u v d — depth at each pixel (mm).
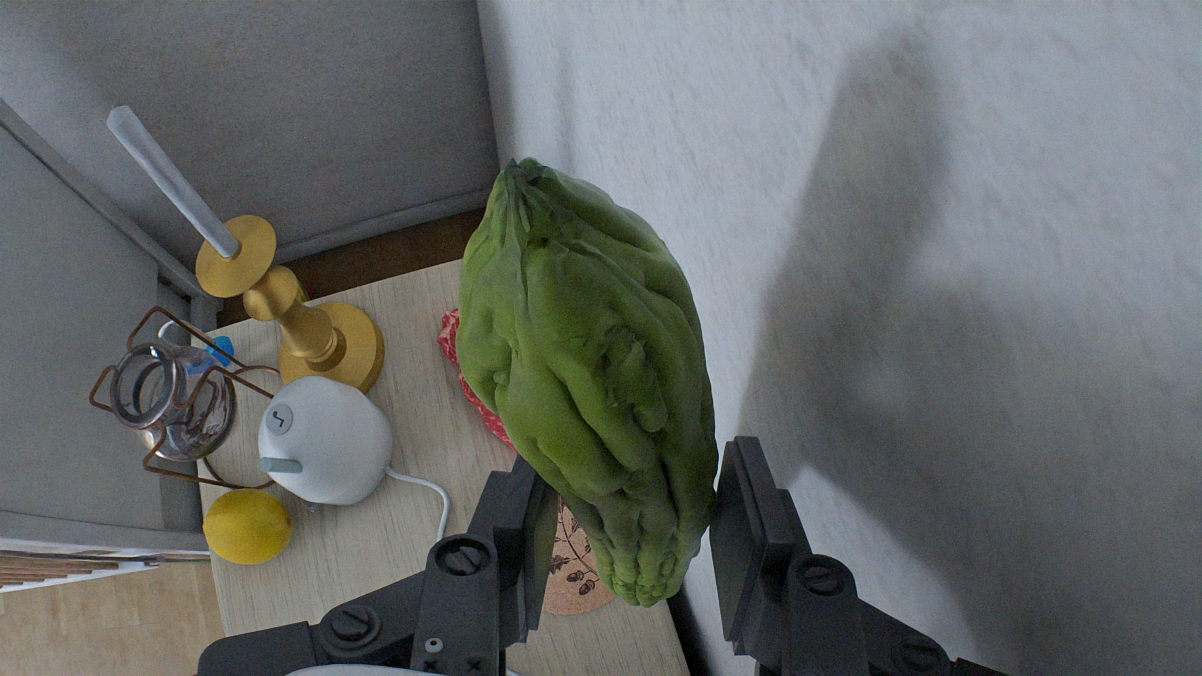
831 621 75
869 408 112
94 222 745
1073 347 58
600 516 97
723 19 125
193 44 662
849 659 67
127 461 727
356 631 73
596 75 253
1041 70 51
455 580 82
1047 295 61
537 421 57
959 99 66
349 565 351
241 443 375
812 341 130
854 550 130
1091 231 51
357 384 384
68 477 577
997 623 79
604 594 351
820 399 133
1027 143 57
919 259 86
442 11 797
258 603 334
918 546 102
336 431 293
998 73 58
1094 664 56
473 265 54
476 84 976
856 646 70
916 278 88
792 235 127
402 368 404
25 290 557
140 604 943
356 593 344
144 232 899
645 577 142
